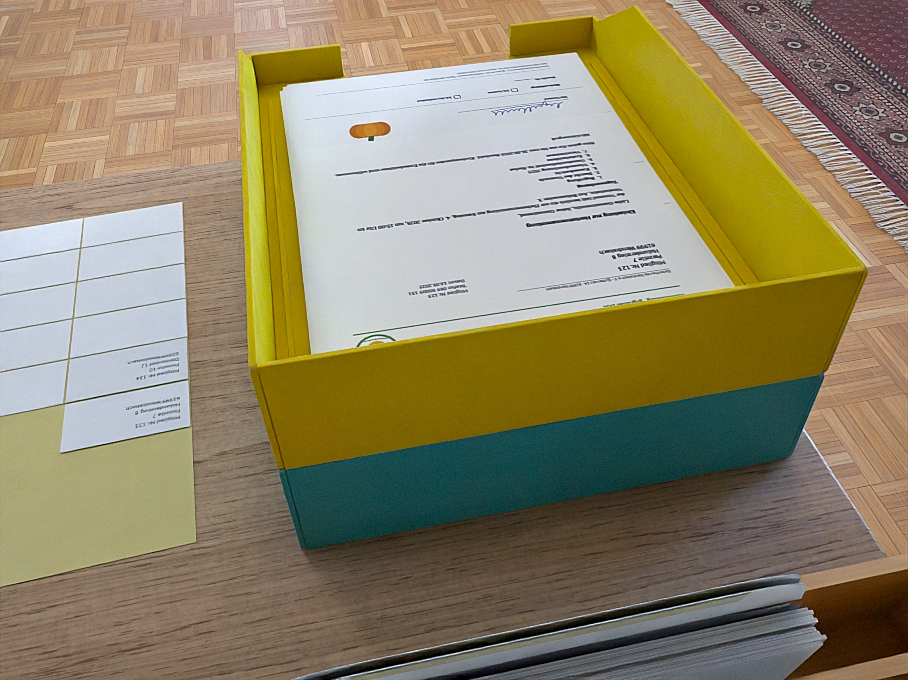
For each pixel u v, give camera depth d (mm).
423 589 384
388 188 487
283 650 365
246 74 505
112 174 1987
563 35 617
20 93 2289
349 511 386
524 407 360
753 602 231
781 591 222
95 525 413
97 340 508
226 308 527
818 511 409
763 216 416
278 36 2508
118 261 563
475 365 335
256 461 440
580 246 444
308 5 2667
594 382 358
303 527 387
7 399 475
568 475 402
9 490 430
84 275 553
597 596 380
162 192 622
